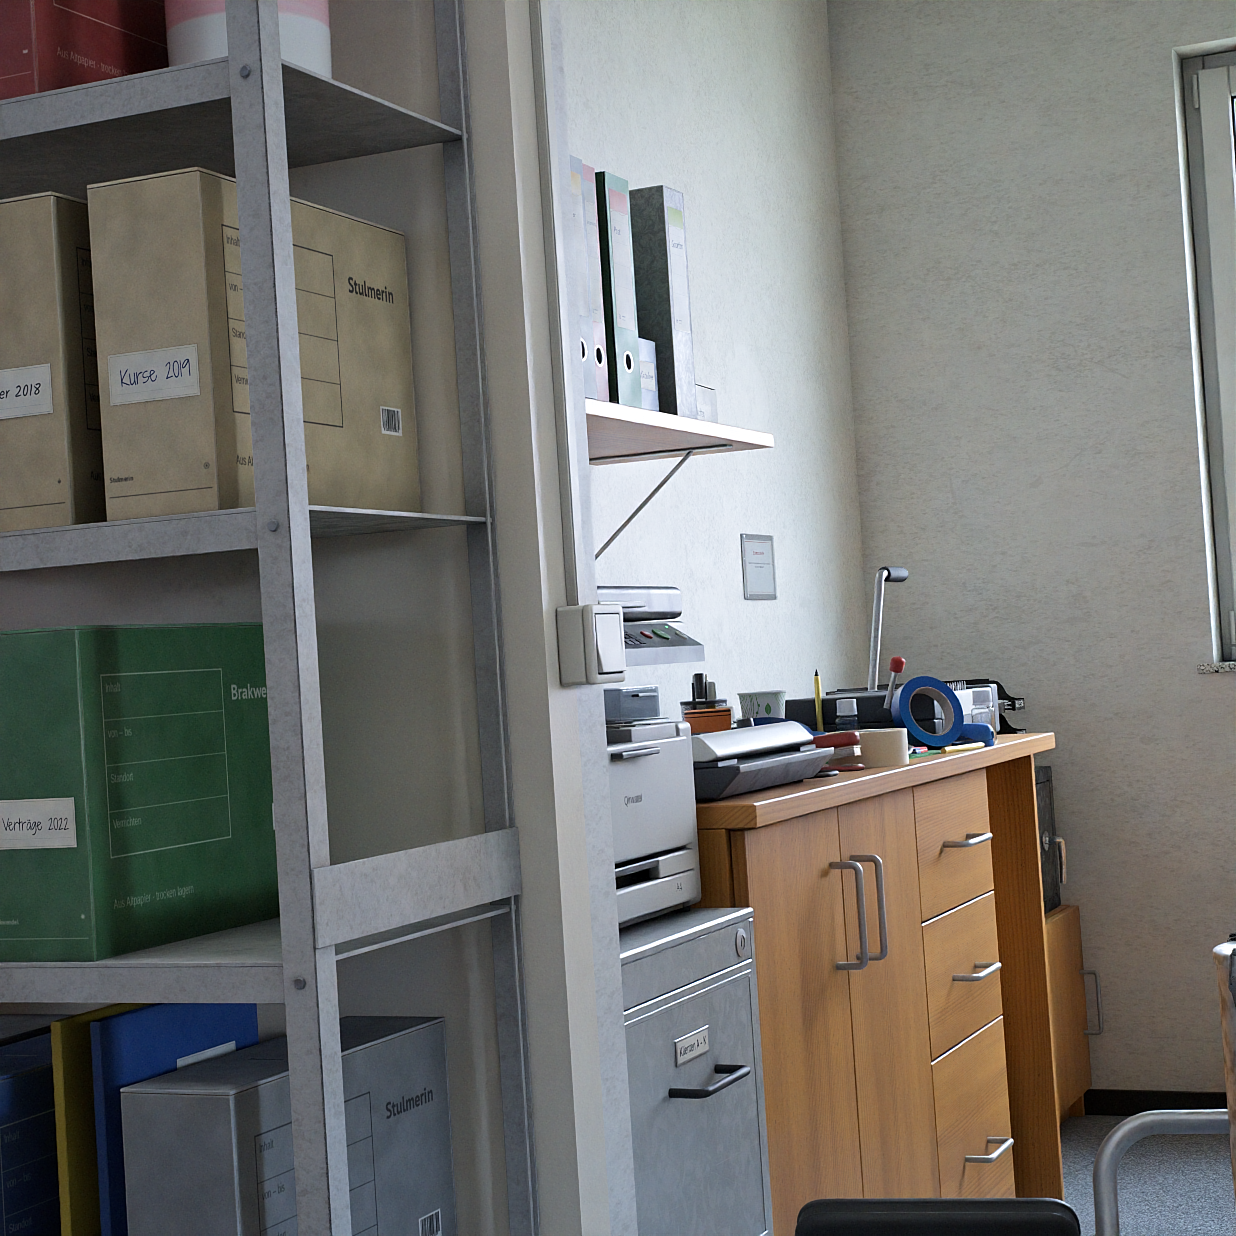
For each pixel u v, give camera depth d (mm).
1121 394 4781
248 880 2003
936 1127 3194
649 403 3225
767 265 4569
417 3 2061
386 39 2075
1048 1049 3924
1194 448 4719
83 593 2218
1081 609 4817
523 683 2018
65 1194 1855
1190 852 4725
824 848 2837
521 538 2019
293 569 1710
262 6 1726
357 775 2089
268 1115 1781
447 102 2044
